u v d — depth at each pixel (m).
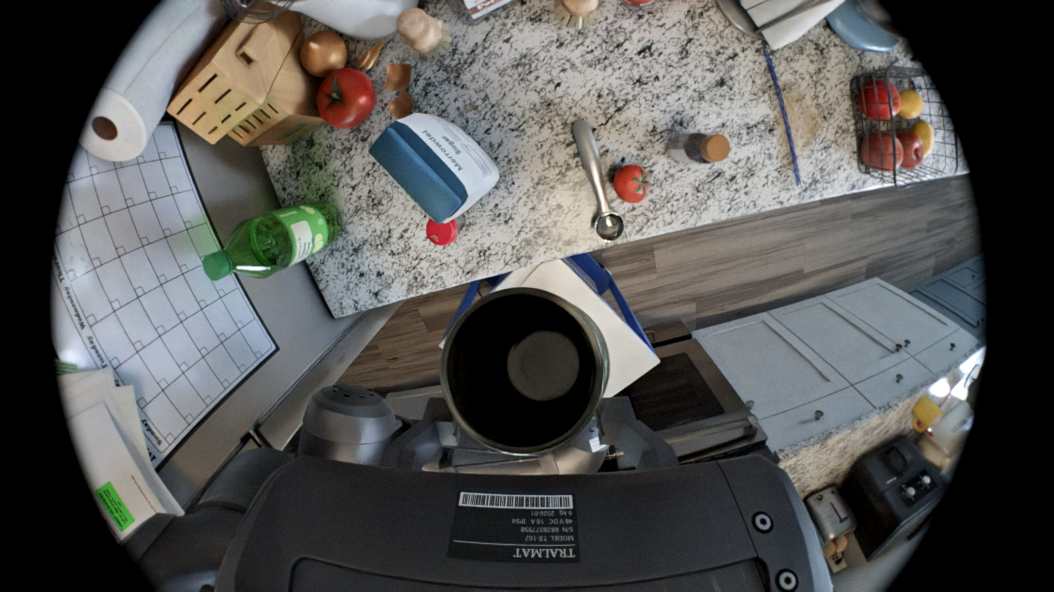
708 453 0.822
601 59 0.388
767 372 1.073
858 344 0.970
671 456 0.112
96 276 0.191
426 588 0.070
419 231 0.515
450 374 0.139
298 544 0.074
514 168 0.464
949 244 1.166
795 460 0.729
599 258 1.450
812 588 0.052
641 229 0.491
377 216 0.507
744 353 1.213
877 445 0.717
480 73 0.406
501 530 0.084
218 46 0.237
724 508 0.083
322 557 0.072
